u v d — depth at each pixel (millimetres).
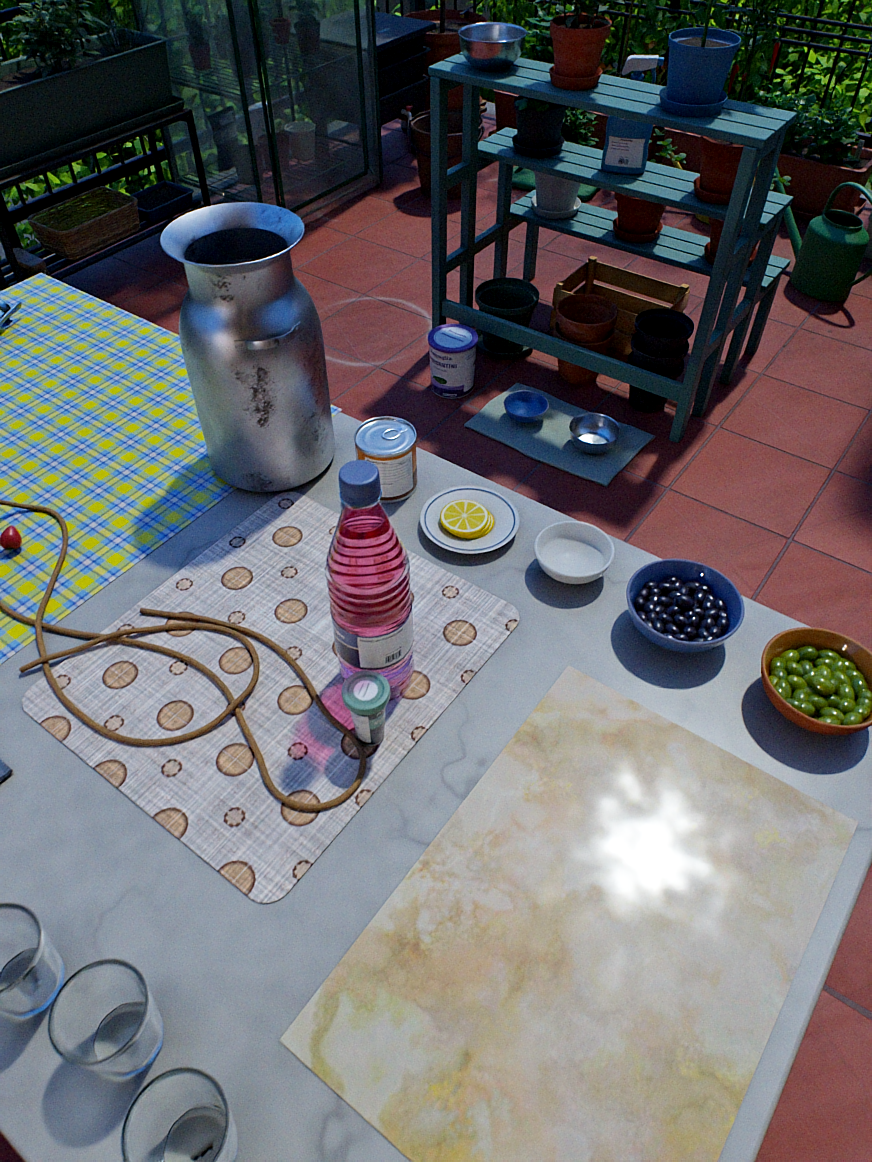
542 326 2745
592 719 810
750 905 685
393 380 2544
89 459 1096
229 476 1031
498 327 2461
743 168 1775
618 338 2596
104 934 677
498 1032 623
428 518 991
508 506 1002
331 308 2844
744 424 2369
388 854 720
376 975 652
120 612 914
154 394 1195
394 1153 573
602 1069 605
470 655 864
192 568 956
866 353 2608
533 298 2566
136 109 2758
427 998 640
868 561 1994
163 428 1140
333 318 2799
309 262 3075
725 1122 582
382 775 770
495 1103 592
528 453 2277
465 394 2476
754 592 1933
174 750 792
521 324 2541
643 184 2179
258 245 941
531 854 717
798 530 2071
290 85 3479
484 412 2408
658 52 3227
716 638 841
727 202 2079
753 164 1763
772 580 1957
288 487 1035
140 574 953
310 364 946
